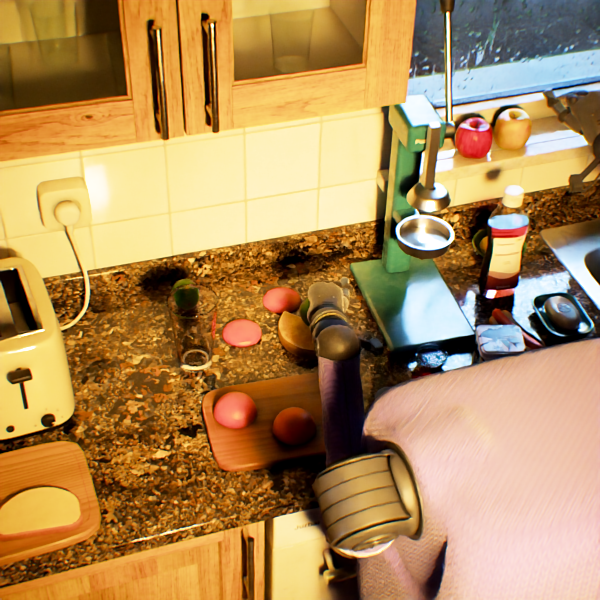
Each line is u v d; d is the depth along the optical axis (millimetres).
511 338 1942
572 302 2159
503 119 2256
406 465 1361
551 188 2392
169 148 2034
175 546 1823
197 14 1524
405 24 1637
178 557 1853
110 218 2089
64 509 1722
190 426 1903
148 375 1997
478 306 2165
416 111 1944
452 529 1283
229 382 1987
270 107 1652
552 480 1315
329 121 2108
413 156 2024
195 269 2203
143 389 1969
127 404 1940
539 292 2202
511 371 1478
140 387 1973
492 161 2249
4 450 1855
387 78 1685
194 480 1812
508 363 1495
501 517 1272
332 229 2263
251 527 1856
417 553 1392
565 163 2367
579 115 1836
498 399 1431
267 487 1804
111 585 1835
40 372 1797
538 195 2373
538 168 2352
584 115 1833
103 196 2054
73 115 1560
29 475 1792
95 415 1919
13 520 1705
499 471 1327
